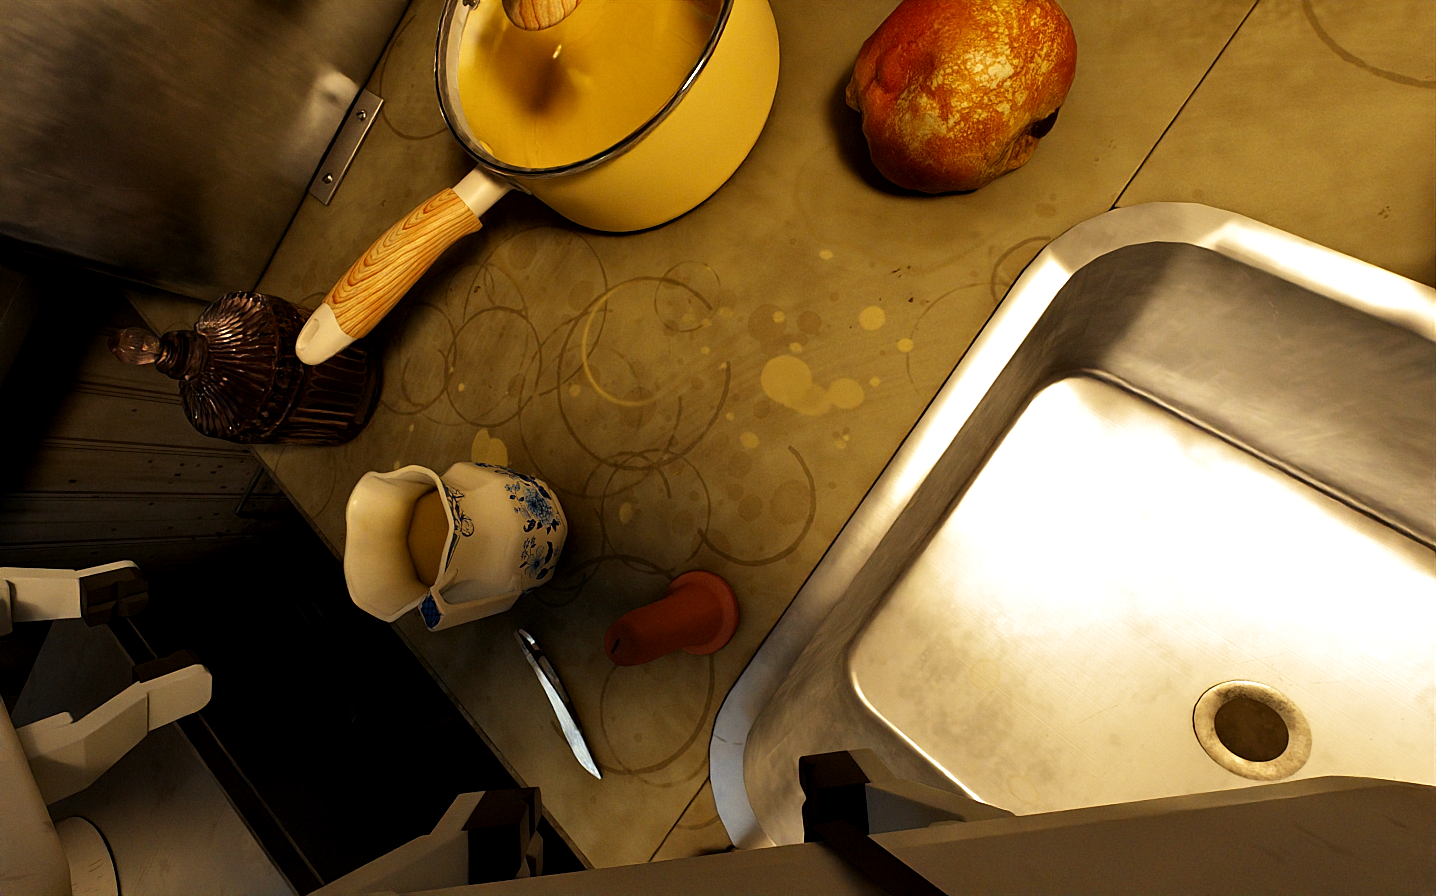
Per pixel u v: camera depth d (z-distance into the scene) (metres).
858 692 0.492
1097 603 0.439
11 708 0.959
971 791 0.454
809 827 0.078
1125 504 0.441
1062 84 0.274
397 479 0.309
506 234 0.429
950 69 0.263
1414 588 0.378
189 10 0.404
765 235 0.353
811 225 0.343
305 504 0.472
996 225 0.305
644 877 0.068
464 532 0.298
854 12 0.350
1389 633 0.380
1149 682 0.422
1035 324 0.291
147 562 1.363
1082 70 0.300
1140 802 0.078
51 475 1.131
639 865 0.071
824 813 0.104
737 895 0.064
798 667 0.331
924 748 0.470
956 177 0.290
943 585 0.479
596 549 0.369
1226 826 0.070
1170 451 0.435
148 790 0.481
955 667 0.469
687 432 0.356
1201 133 0.277
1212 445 0.426
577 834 0.349
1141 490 0.438
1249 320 0.295
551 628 0.373
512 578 0.325
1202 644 0.414
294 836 0.445
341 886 0.083
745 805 0.313
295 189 0.510
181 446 1.280
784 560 0.324
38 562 1.195
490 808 0.106
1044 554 0.456
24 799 0.157
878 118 0.293
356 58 0.492
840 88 0.347
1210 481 0.424
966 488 0.481
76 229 0.421
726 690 0.327
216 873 0.440
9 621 0.223
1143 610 0.429
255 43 0.439
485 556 0.316
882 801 0.102
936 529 0.485
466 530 0.301
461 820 0.102
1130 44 0.293
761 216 0.356
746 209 0.360
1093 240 0.286
